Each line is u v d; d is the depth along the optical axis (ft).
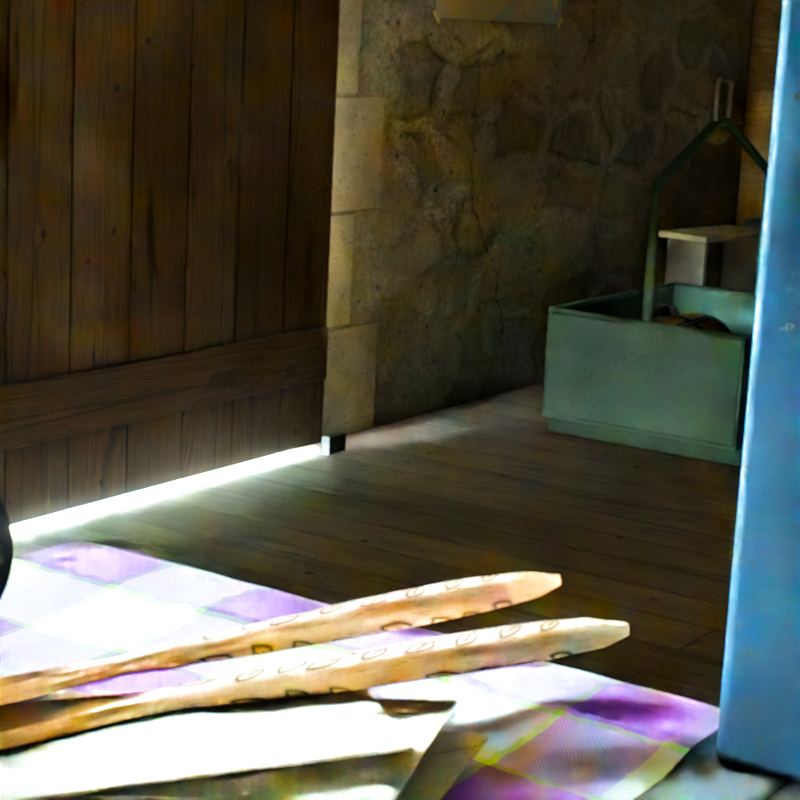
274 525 14.003
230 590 2.877
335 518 14.281
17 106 12.823
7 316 13.057
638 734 2.392
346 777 2.059
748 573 2.292
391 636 2.694
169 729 2.188
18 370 13.222
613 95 20.394
